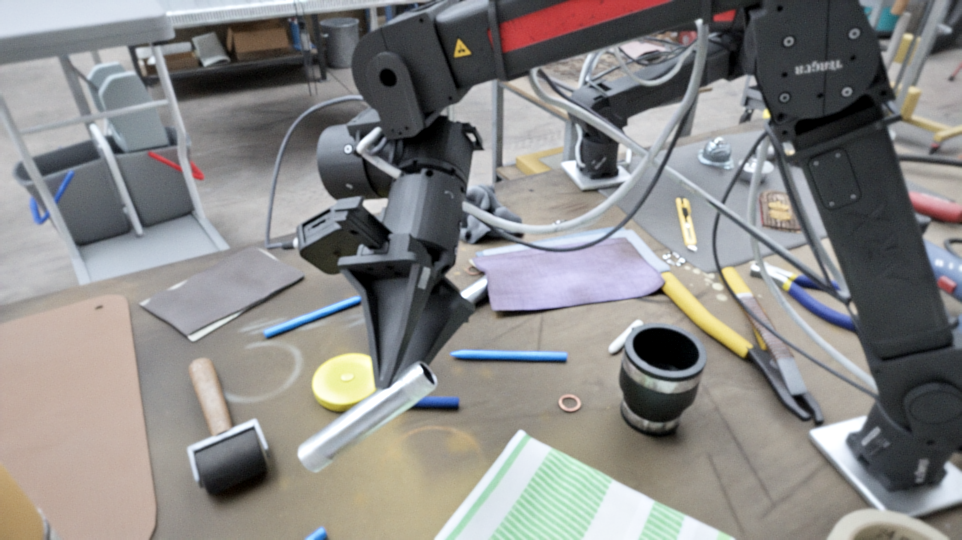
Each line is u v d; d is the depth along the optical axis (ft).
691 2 1.050
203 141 11.221
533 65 1.197
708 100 12.938
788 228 2.647
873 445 1.531
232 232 8.406
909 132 11.329
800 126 1.190
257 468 1.566
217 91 13.733
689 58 2.916
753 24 0.995
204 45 13.181
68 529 1.474
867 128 1.073
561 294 2.237
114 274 6.497
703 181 3.080
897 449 1.473
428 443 1.704
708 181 3.079
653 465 1.635
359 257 1.219
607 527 1.446
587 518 1.463
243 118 12.230
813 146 1.119
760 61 1.023
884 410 1.498
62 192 6.455
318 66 15.369
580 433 1.729
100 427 1.746
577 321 2.154
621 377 1.686
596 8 1.102
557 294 2.234
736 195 2.948
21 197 9.372
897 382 1.341
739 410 1.796
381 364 1.216
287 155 10.634
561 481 1.540
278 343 2.066
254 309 2.226
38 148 11.028
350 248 1.473
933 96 13.079
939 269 2.128
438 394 1.861
